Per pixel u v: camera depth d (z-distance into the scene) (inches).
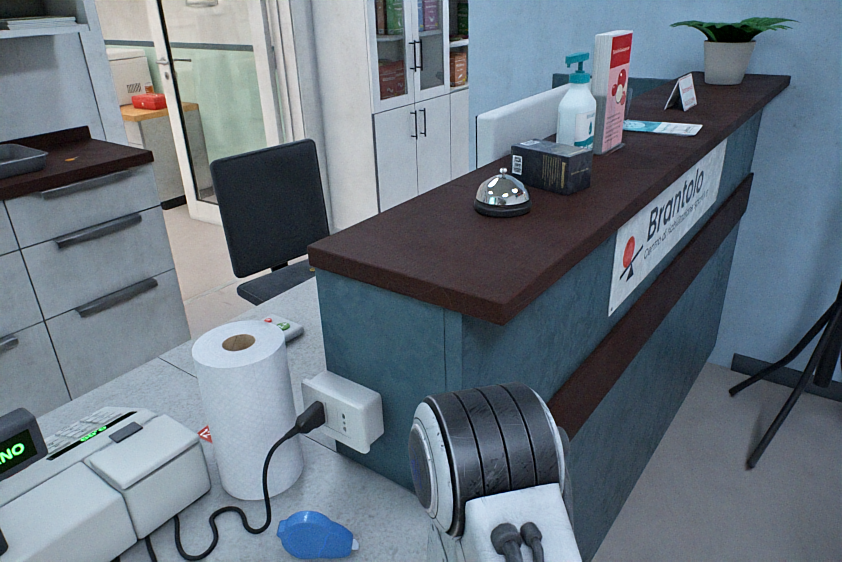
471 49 101.67
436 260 30.06
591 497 55.21
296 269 89.82
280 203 89.25
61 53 91.01
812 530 67.37
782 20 68.88
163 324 95.91
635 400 60.19
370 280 30.36
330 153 137.55
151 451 33.18
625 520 69.55
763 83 72.18
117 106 98.90
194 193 161.29
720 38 70.64
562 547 10.45
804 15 73.64
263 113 134.95
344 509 34.52
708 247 69.40
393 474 35.96
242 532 33.33
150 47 178.15
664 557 64.97
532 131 53.93
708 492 72.82
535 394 12.09
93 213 83.16
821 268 82.50
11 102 87.34
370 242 32.46
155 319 94.57
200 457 34.68
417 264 29.72
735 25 65.55
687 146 47.70
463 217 35.34
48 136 91.17
